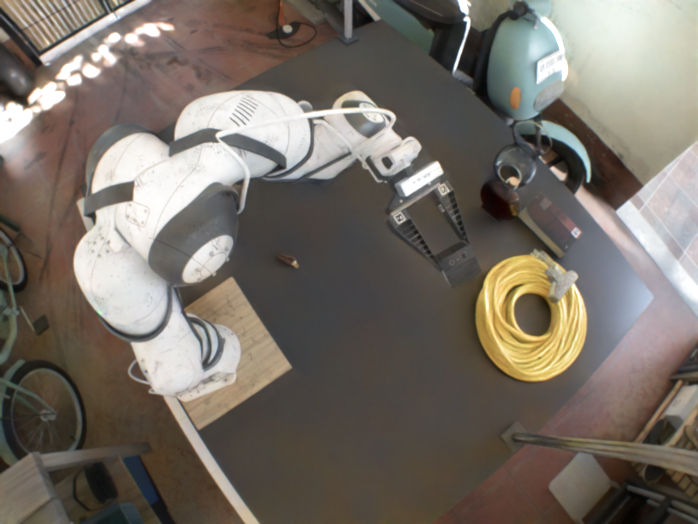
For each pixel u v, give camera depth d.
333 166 0.714
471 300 1.037
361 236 1.102
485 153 1.198
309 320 1.023
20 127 2.267
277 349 0.983
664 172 2.082
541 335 0.999
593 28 1.427
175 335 0.625
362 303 1.038
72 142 2.185
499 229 1.107
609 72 1.502
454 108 1.262
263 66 2.340
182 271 0.381
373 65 1.332
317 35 2.440
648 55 1.287
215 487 1.527
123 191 0.373
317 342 1.003
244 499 0.864
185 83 2.311
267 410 0.944
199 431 0.923
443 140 1.214
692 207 1.993
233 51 2.403
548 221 1.075
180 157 0.402
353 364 0.984
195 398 0.939
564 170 2.065
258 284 1.057
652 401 1.603
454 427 0.924
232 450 0.908
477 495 1.504
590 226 1.111
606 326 1.001
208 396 0.941
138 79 2.351
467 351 0.990
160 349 0.601
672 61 1.222
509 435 0.900
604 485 1.472
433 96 1.280
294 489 0.876
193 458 1.571
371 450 0.909
